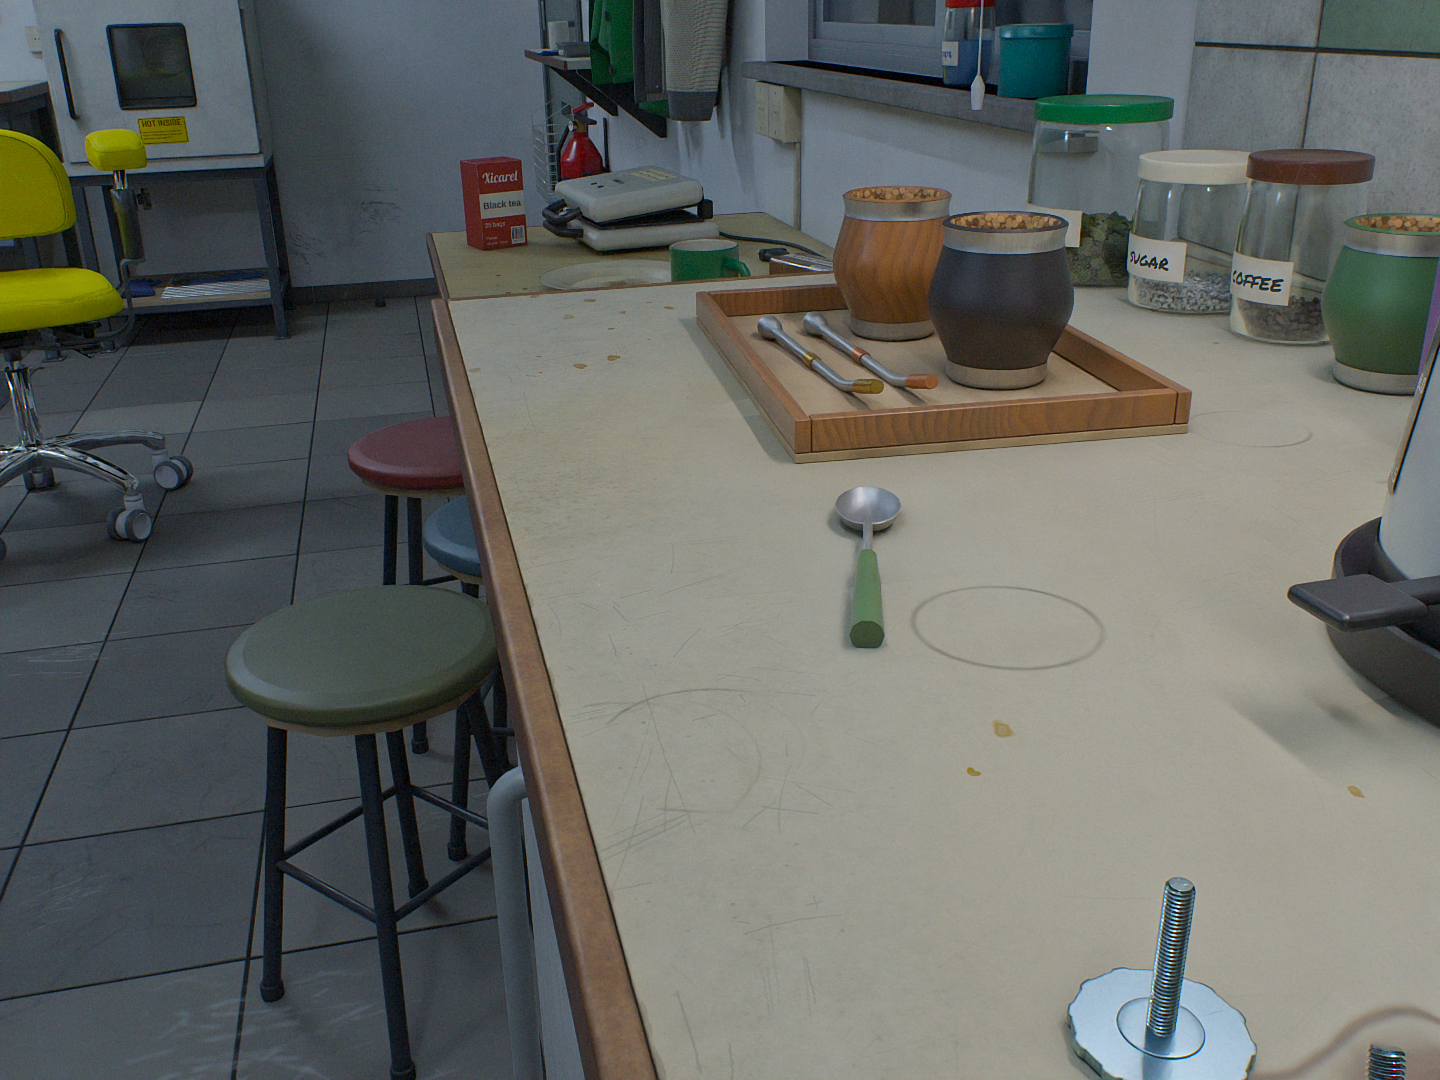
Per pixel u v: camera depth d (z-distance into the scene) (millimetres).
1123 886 330
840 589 498
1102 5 1194
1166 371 764
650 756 392
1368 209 885
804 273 1054
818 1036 285
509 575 516
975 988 298
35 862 1866
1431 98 822
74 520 3115
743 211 2482
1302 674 428
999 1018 289
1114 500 576
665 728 406
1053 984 298
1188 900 264
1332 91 906
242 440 3658
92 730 2204
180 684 2346
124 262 2978
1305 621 463
